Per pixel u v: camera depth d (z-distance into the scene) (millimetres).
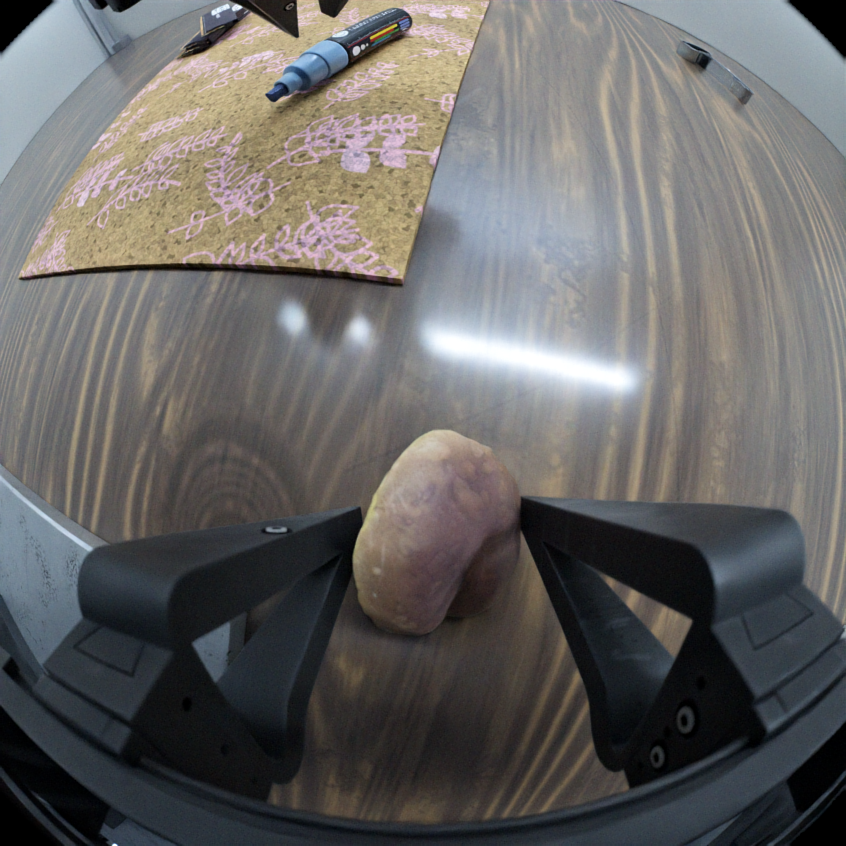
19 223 171
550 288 136
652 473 124
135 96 186
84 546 110
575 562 83
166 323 140
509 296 136
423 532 82
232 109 158
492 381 131
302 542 72
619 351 132
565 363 131
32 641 101
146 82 190
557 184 144
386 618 83
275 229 139
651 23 196
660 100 159
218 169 148
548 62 164
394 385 132
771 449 123
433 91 152
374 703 115
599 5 198
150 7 188
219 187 146
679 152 149
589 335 133
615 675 55
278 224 140
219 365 135
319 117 151
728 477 123
